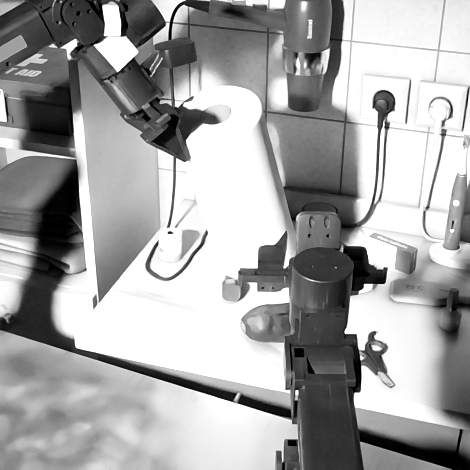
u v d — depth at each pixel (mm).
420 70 1498
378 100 1500
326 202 1658
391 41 1490
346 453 743
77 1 1026
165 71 1647
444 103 1480
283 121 1623
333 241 922
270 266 1000
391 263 1526
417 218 1616
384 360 1302
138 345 1326
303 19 1409
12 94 1463
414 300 1426
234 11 1422
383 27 1482
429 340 1347
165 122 1086
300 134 1625
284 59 1468
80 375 1237
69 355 1277
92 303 1553
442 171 1575
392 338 1350
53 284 1586
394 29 1478
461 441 1272
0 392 1202
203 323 1379
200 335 1351
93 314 1396
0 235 1614
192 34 1595
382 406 1236
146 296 1444
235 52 1586
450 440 1277
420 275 1512
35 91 1446
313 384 814
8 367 1250
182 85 1651
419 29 1465
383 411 1240
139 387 1216
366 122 1574
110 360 1408
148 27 1093
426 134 1550
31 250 1591
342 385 814
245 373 1284
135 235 1695
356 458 738
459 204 1496
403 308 1423
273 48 1561
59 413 1166
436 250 1558
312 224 922
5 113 1473
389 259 1526
